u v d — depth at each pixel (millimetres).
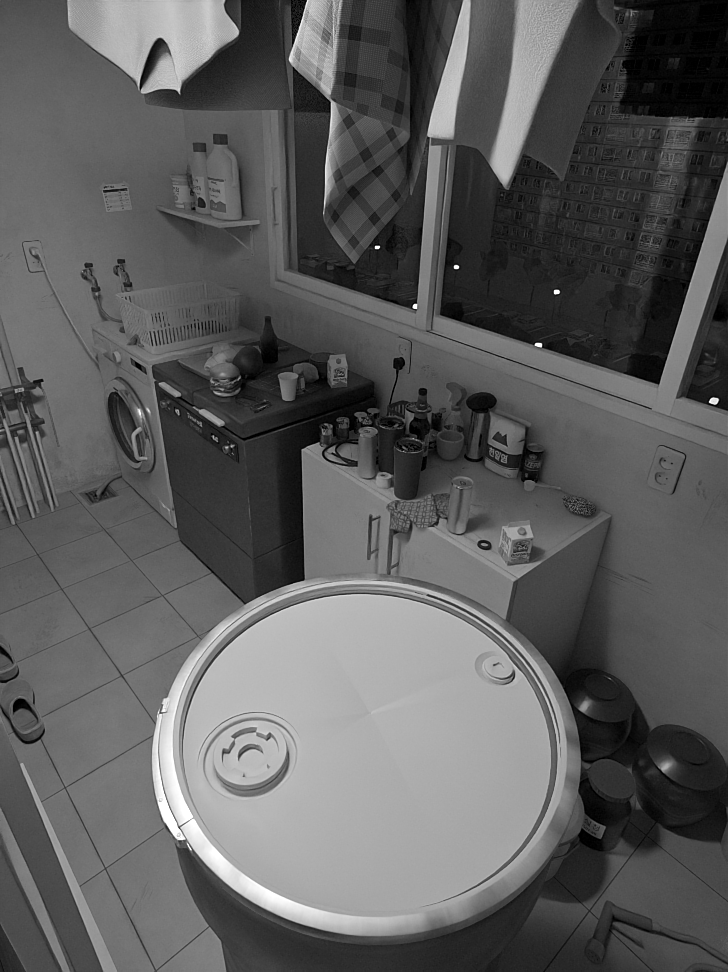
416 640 1074
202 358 2478
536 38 780
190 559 2790
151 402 2644
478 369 2038
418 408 1907
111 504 3146
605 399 1728
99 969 1027
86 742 1992
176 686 951
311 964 727
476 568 1656
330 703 957
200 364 2436
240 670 1007
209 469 2340
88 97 2591
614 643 1988
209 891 765
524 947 1546
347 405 2324
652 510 1736
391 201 707
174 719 902
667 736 1780
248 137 2551
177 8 992
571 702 1903
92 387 3099
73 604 2525
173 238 3060
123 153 2761
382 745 897
